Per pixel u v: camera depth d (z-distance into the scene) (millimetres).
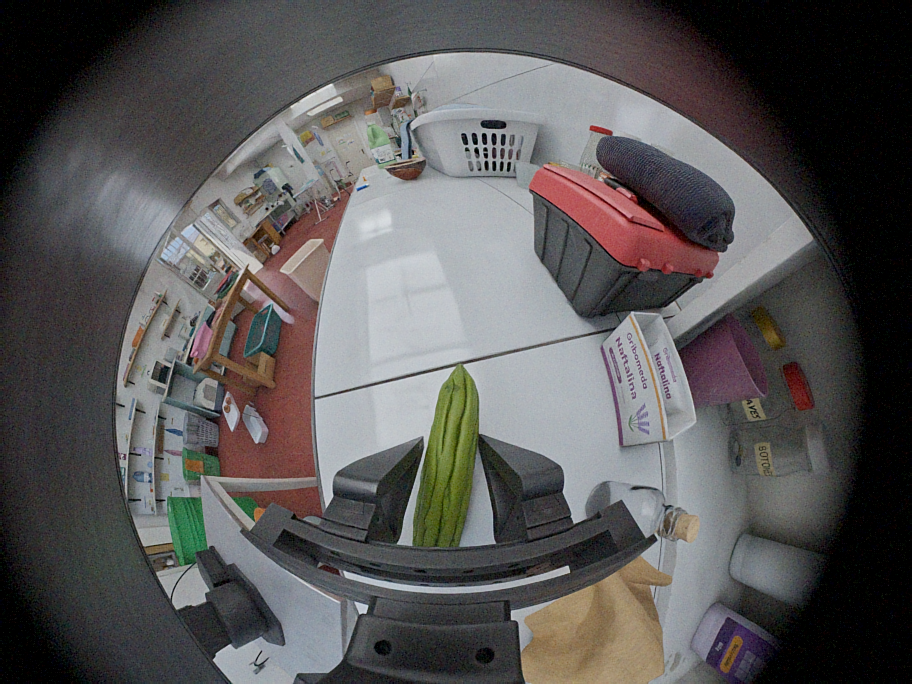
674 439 60
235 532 169
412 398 173
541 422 139
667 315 102
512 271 190
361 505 65
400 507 93
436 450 122
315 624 94
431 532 101
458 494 108
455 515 104
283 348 1611
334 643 76
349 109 1303
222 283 980
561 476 54
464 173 317
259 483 415
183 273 1109
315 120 1341
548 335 158
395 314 205
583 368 139
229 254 2107
